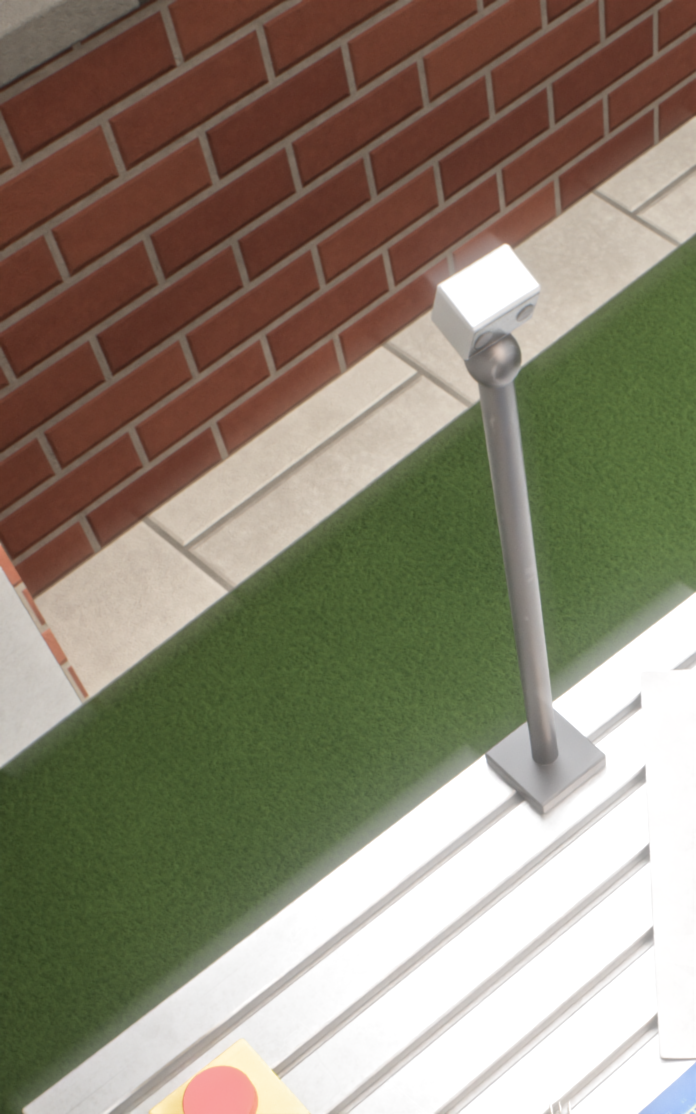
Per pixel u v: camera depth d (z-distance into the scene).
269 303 2.025
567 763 1.034
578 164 2.326
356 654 1.999
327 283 2.083
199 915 1.827
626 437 2.170
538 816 1.029
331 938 0.990
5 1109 1.717
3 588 1.742
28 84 1.588
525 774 1.030
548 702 0.974
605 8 2.164
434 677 1.983
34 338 1.783
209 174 1.827
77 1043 1.752
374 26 1.878
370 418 2.181
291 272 2.021
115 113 1.684
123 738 1.940
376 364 2.228
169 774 1.916
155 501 2.089
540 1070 0.947
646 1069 0.947
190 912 1.828
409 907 0.998
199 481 2.127
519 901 1.000
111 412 1.937
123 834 1.877
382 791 1.905
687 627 1.100
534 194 2.292
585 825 1.040
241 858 1.862
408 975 0.976
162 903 1.834
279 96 1.835
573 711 1.067
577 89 2.222
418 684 1.978
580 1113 0.934
